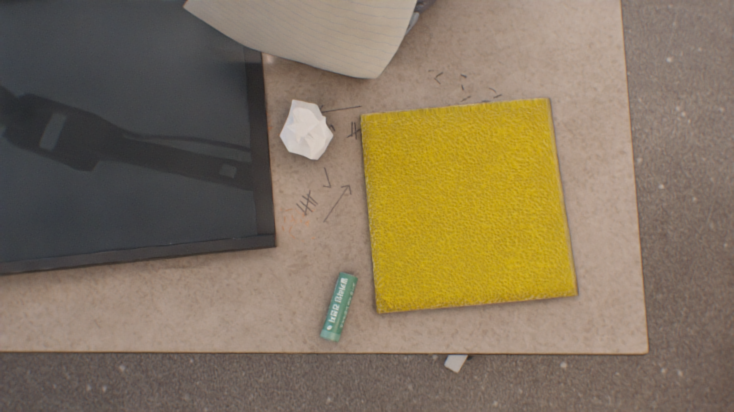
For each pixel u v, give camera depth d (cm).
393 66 54.9
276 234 52.5
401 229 51.6
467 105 53.5
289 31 48.7
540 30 55.0
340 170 53.3
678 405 117.0
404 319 50.8
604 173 52.4
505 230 51.3
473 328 50.5
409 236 51.5
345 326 50.9
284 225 52.6
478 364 119.7
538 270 50.6
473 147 52.7
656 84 128.8
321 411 119.1
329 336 49.3
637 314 50.2
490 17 55.4
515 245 51.0
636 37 130.9
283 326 51.0
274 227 52.3
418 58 54.9
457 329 50.5
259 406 119.7
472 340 50.3
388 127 53.3
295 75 55.1
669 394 117.5
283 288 51.6
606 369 118.7
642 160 126.0
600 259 51.1
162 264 52.3
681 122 127.1
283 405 119.6
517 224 51.4
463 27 55.3
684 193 124.4
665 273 121.6
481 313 50.7
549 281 50.4
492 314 50.6
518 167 52.2
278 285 51.7
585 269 51.0
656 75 129.2
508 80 54.3
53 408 121.0
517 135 52.7
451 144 52.8
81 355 122.7
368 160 52.9
